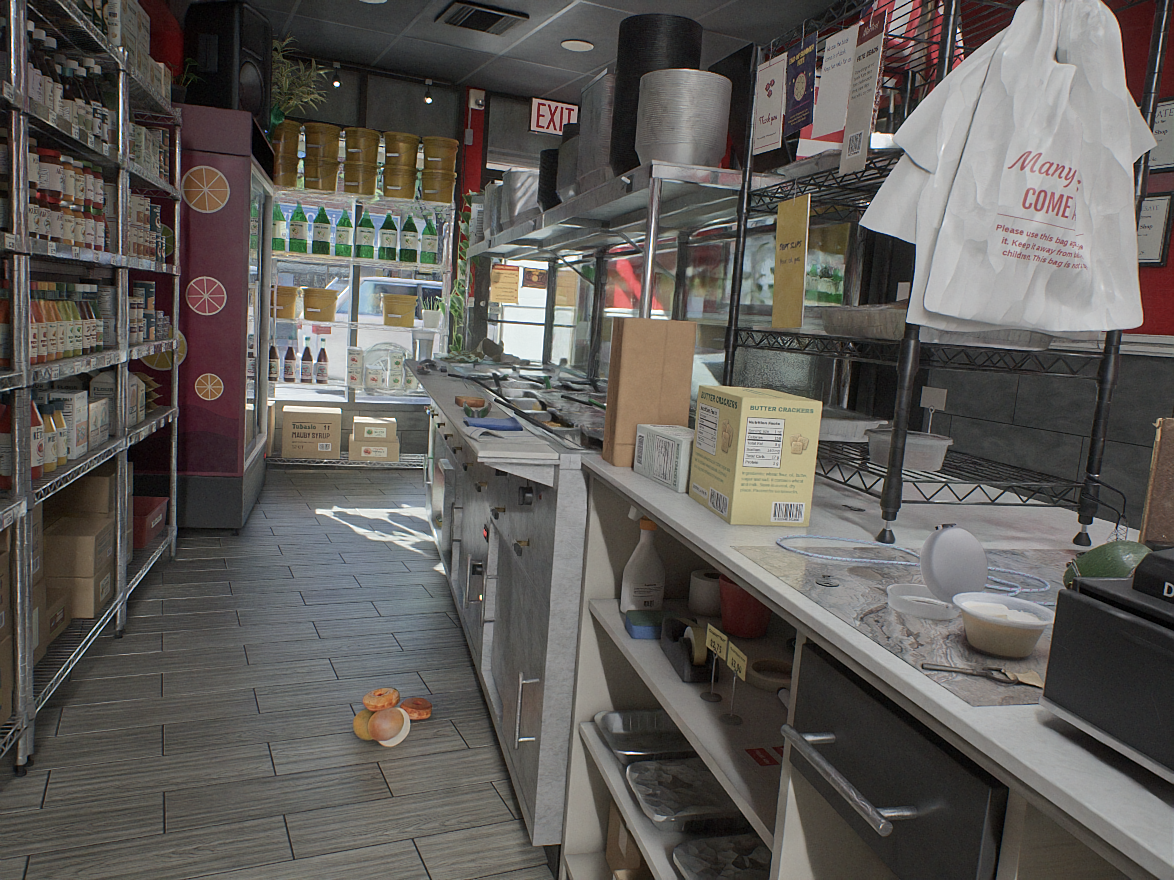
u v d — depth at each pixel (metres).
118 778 2.184
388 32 5.216
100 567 2.823
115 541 2.994
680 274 2.830
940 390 1.515
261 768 2.279
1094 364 3.239
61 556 2.724
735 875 1.263
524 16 4.709
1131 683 0.575
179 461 4.285
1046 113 1.040
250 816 2.067
